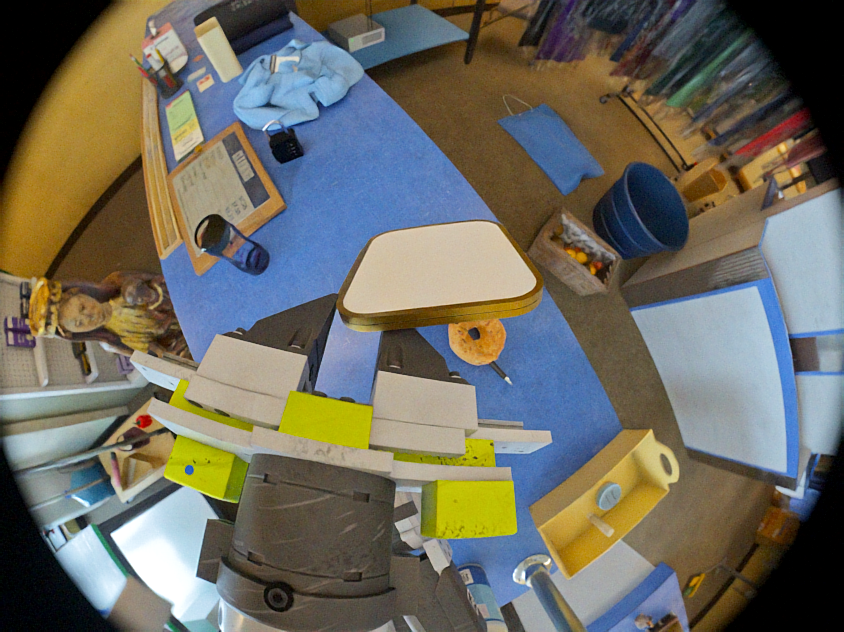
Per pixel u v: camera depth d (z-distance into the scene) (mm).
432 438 94
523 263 158
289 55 443
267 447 68
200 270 377
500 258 167
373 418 93
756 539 1189
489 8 1726
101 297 499
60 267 1190
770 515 1191
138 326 644
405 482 89
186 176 395
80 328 413
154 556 817
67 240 1141
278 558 50
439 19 1385
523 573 350
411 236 225
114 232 1273
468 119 1508
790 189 1079
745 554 1197
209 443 82
